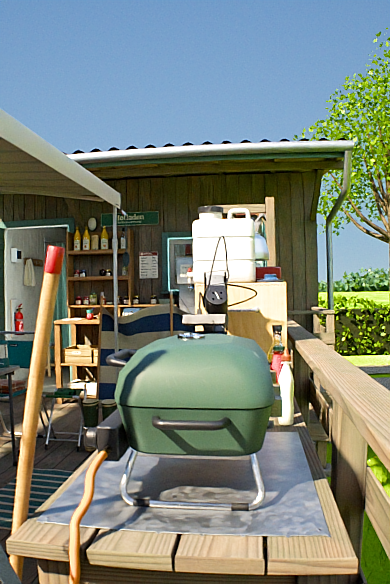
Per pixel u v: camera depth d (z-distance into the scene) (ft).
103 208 19.300
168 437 2.799
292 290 18.364
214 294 4.635
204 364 2.799
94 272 19.345
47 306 2.493
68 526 2.474
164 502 2.714
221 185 18.705
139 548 2.254
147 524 2.506
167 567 2.183
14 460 10.853
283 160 17.498
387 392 2.911
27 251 23.004
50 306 2.501
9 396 10.860
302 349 5.327
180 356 2.847
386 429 2.129
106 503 2.776
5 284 20.002
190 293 18.080
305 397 7.153
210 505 2.675
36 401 2.511
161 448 2.819
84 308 19.399
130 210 19.161
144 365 2.845
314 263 18.258
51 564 2.397
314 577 2.221
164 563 2.185
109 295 19.265
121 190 19.208
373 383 3.218
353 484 3.418
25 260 22.638
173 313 13.104
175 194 18.957
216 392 2.727
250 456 2.782
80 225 19.104
